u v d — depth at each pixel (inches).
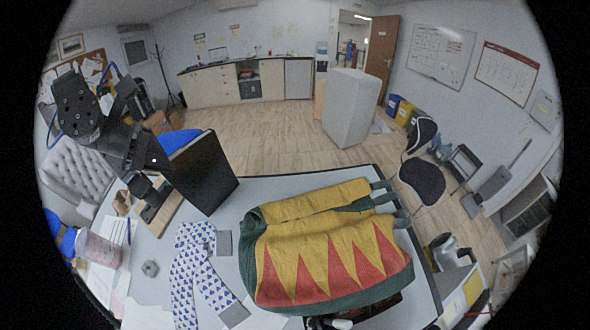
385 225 9.68
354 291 5.20
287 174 19.02
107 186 20.16
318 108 82.86
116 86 3.01
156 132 55.13
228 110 97.67
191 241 9.77
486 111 27.53
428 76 60.38
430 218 33.35
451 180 44.65
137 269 4.71
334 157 61.24
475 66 28.20
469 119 37.96
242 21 81.62
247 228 10.73
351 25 296.20
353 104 49.37
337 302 4.62
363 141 70.37
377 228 9.55
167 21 61.69
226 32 84.56
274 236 10.31
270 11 80.18
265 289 5.54
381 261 7.10
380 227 9.57
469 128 38.38
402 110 79.77
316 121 85.17
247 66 105.88
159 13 48.75
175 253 8.48
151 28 57.68
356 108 50.66
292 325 4.97
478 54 24.24
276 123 82.80
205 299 5.61
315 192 15.01
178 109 105.39
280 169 55.61
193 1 56.51
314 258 8.03
